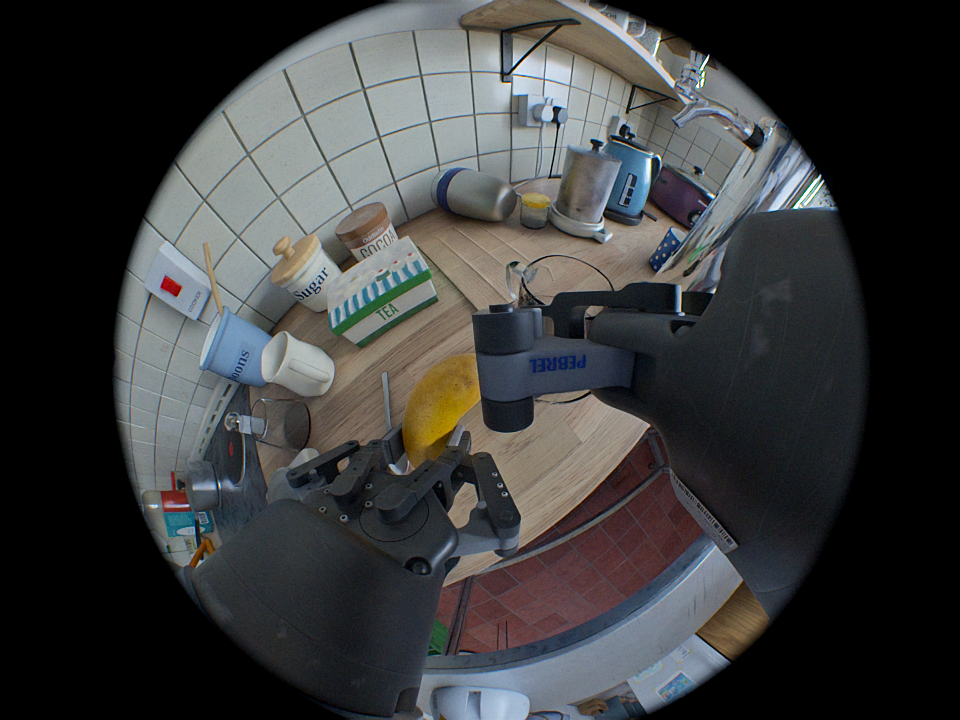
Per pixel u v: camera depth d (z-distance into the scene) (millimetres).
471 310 271
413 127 179
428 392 136
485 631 593
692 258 137
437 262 301
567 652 87
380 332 257
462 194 270
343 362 253
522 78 132
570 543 839
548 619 619
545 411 224
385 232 264
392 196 288
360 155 175
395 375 244
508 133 269
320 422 224
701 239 115
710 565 103
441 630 552
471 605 693
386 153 201
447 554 51
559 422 219
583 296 60
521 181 424
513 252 303
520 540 175
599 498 922
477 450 212
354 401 233
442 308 274
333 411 229
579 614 610
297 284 208
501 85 144
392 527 56
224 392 219
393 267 216
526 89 161
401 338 261
